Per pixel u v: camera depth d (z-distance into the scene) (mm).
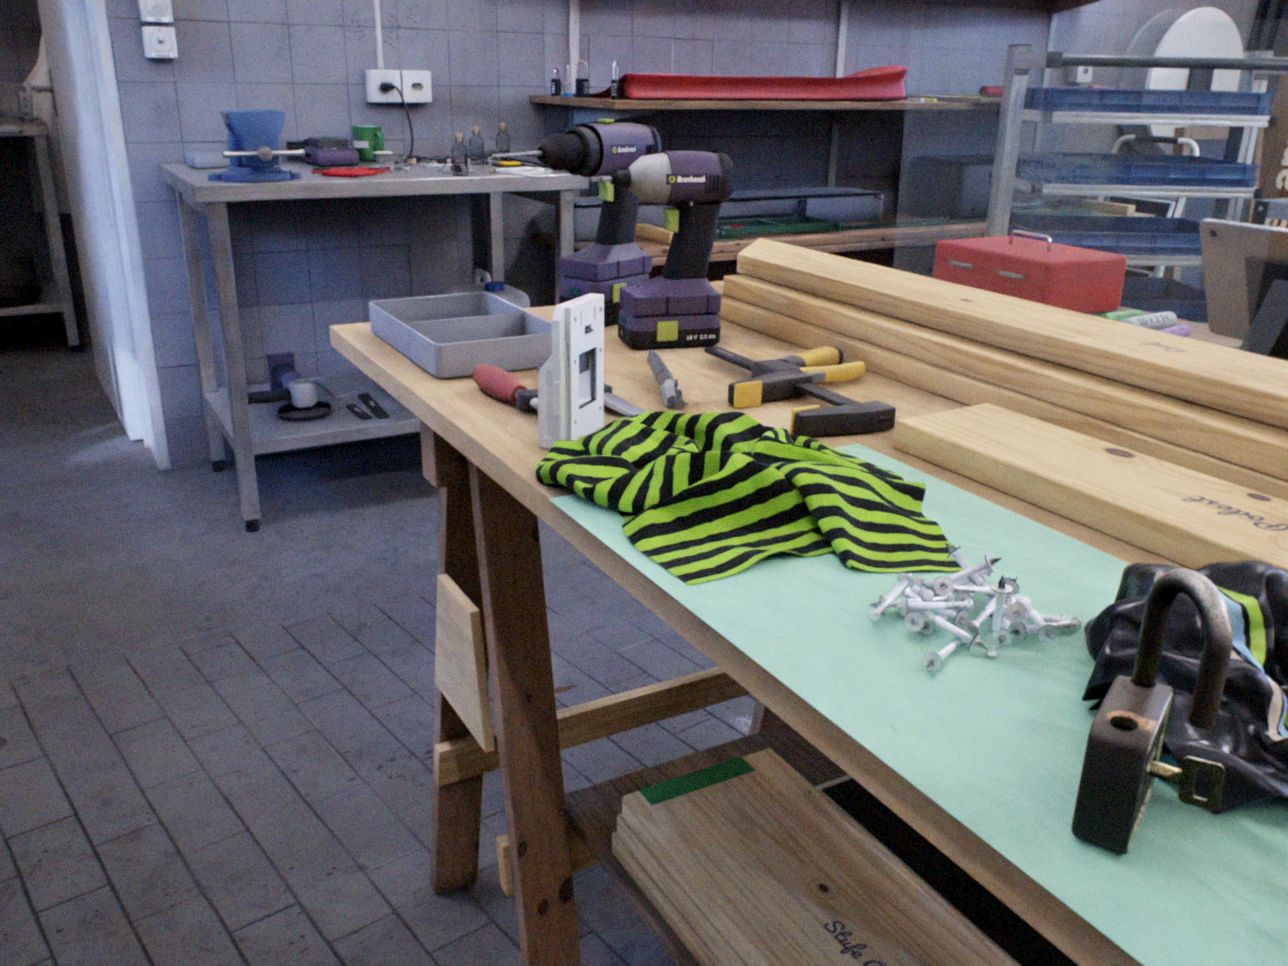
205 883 1601
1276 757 546
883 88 3426
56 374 4155
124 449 3373
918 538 798
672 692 1590
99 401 3839
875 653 647
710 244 1337
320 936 1509
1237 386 932
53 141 4586
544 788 1237
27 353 4440
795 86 3279
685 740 1968
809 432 1026
